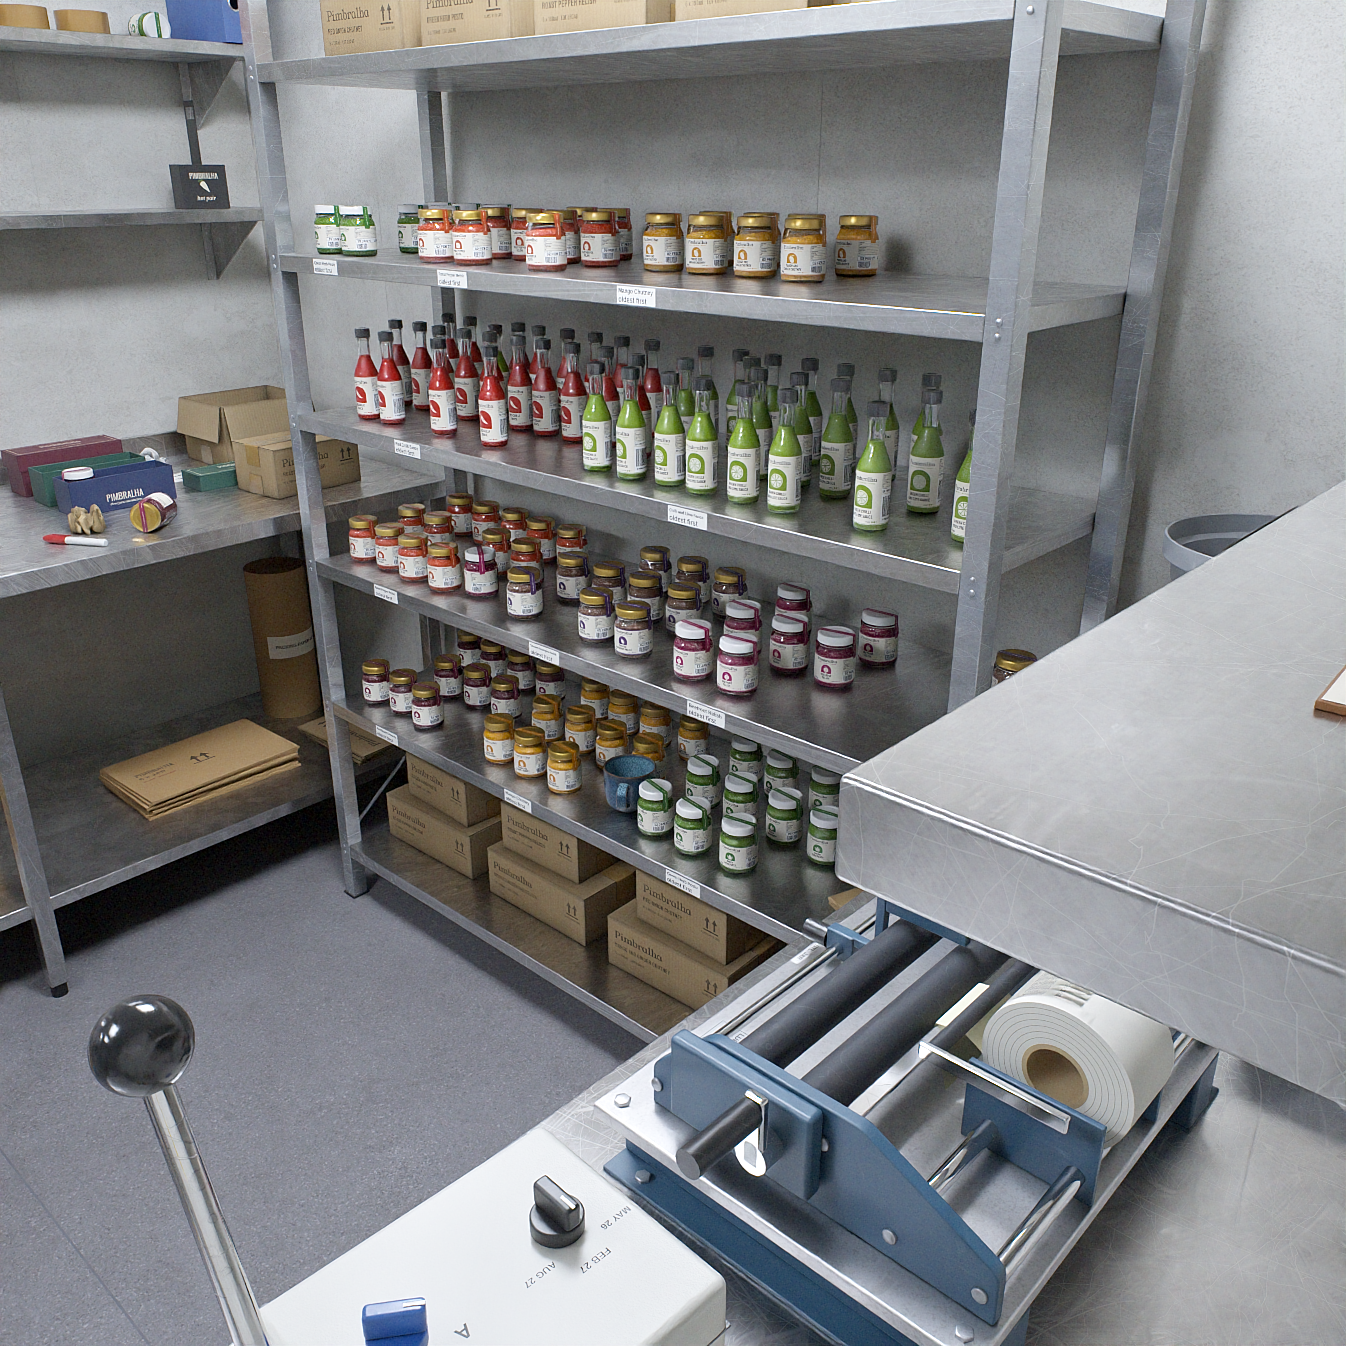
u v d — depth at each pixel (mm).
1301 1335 755
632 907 2339
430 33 1986
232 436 2858
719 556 2326
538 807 2207
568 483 1900
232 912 2762
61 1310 1804
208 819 2714
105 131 2750
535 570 2168
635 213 2225
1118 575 1745
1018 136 1266
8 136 2611
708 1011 1044
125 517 2509
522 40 1701
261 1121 2158
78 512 2411
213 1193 439
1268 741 258
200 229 2965
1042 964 223
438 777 2648
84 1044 2348
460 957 2605
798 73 1916
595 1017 2421
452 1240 517
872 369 1977
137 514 2386
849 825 246
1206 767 247
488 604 2251
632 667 1968
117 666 3097
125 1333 1768
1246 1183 868
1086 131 1643
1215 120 1533
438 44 1981
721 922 2139
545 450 2087
